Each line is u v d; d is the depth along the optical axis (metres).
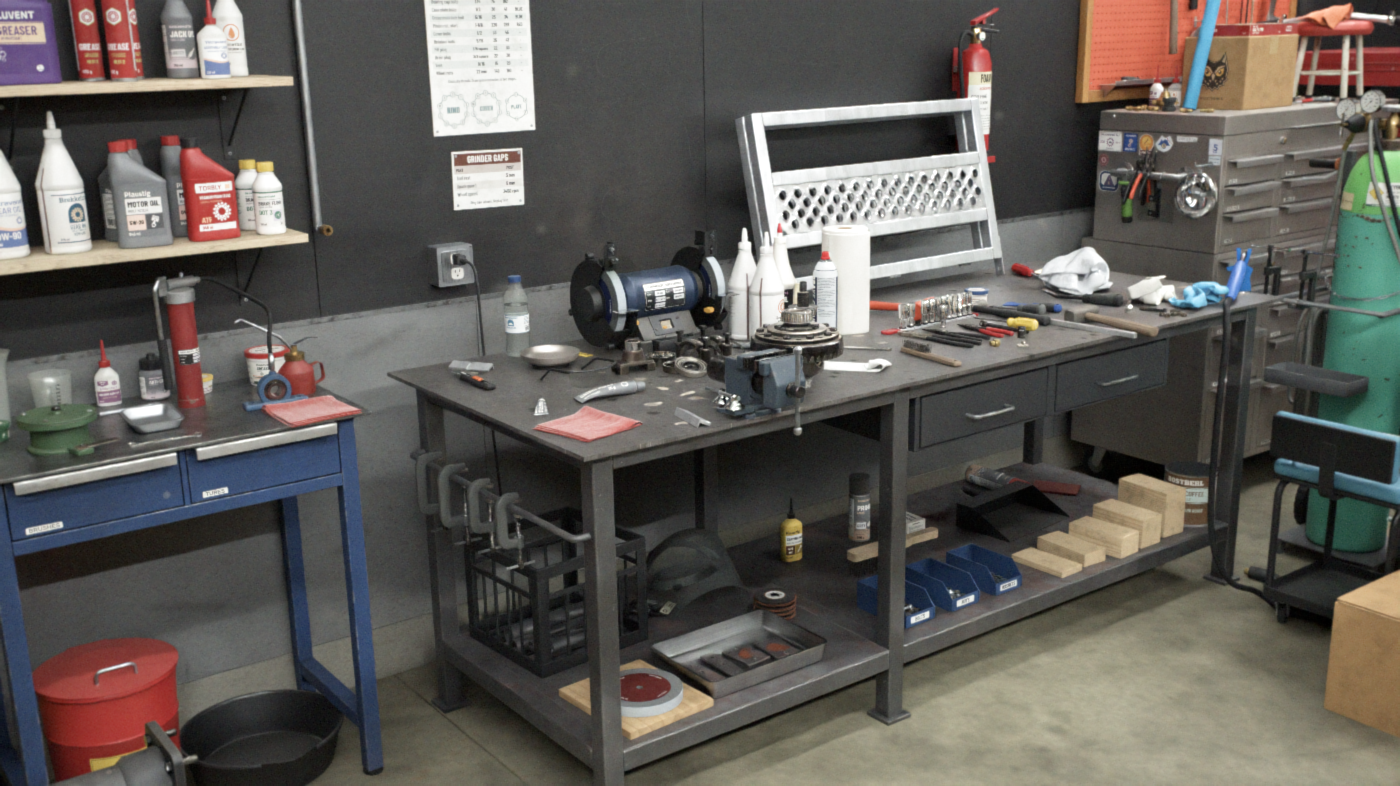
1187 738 3.440
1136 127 4.873
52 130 2.930
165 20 3.070
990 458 5.192
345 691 3.446
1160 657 3.872
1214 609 4.176
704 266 3.700
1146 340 3.863
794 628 3.528
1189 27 5.333
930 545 4.174
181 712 3.516
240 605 3.551
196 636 3.498
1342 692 3.529
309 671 3.563
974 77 4.564
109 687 2.967
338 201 3.486
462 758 3.412
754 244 4.310
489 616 4.007
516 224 3.799
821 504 4.715
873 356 3.522
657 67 3.967
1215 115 4.638
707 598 3.823
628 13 3.874
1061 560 3.990
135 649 3.128
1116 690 3.689
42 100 3.044
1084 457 5.373
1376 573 4.104
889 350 3.572
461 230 3.704
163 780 1.628
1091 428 5.258
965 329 3.804
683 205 4.119
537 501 4.025
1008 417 3.576
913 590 3.706
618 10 3.853
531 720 3.261
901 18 4.481
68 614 3.301
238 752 3.457
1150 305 4.064
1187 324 3.963
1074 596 3.908
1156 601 4.240
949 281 4.498
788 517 4.048
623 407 3.101
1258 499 5.105
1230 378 4.215
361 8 3.422
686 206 4.127
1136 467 5.490
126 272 3.220
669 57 3.984
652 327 3.604
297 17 3.303
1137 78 5.133
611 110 3.905
